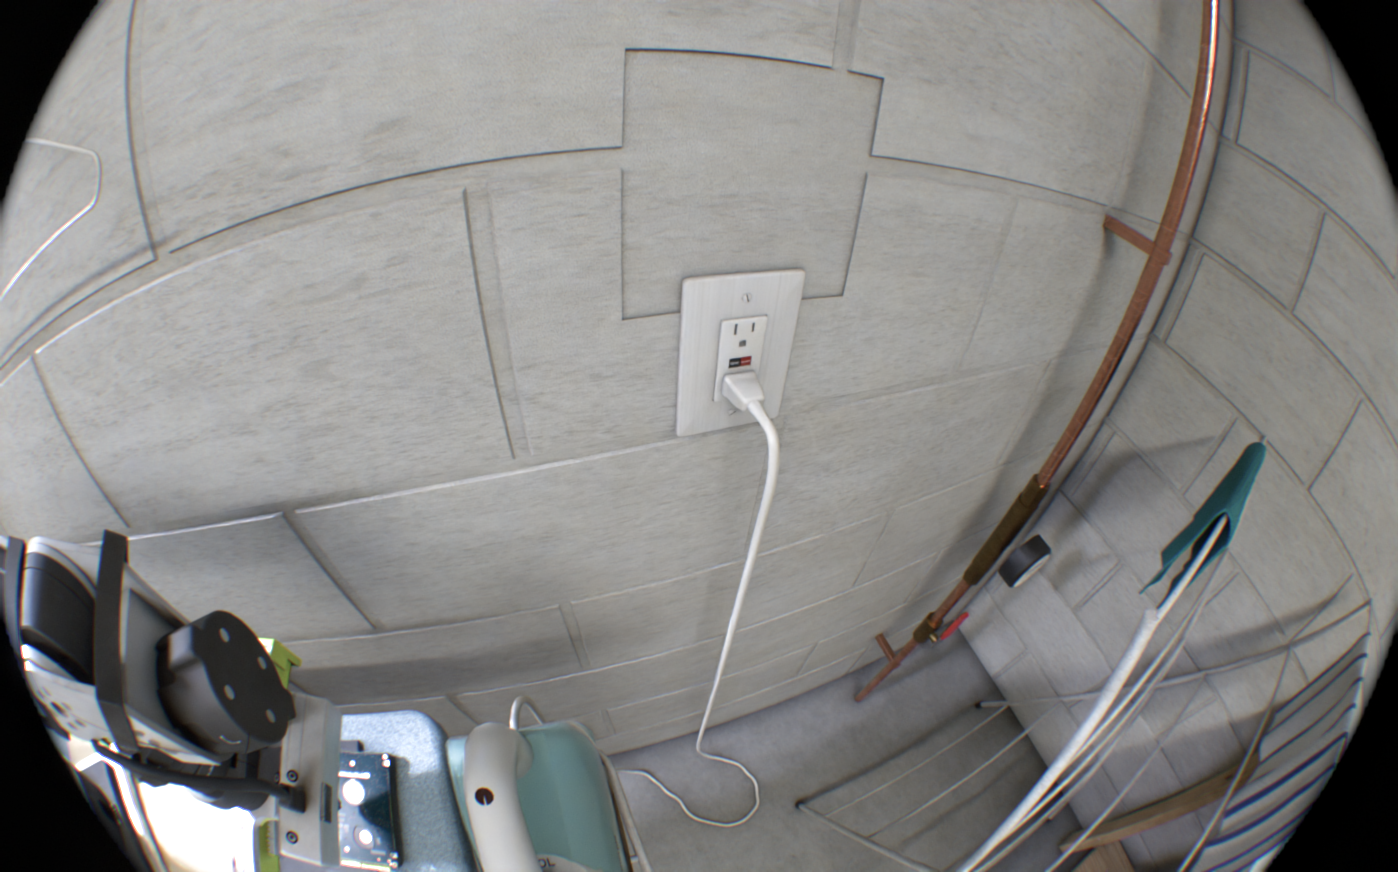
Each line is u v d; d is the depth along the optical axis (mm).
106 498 190
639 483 399
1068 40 251
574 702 673
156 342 171
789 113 251
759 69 229
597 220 255
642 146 239
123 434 181
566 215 247
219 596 300
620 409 345
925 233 338
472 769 193
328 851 110
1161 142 360
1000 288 410
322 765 140
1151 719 614
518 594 441
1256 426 449
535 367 299
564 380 313
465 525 360
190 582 276
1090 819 696
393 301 237
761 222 293
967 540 826
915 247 343
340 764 242
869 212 310
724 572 542
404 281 233
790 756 1006
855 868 762
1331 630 201
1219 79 316
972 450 590
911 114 269
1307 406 339
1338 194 183
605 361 316
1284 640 337
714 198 273
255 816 119
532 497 367
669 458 392
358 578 354
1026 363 518
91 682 51
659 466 394
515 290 263
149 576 248
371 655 433
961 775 926
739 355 344
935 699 1109
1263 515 431
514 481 351
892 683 1157
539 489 364
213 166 142
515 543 393
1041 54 257
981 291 406
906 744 1014
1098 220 403
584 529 412
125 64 66
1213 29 171
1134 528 723
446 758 286
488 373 289
